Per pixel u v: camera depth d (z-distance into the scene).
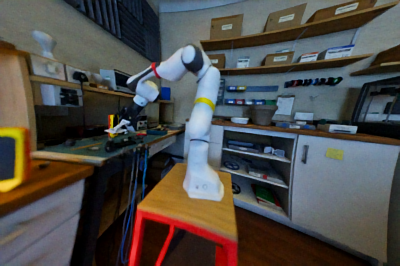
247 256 0.985
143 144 0.850
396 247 1.088
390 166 1.015
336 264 1.083
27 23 0.869
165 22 1.880
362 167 1.042
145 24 1.625
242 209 1.335
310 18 1.375
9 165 0.441
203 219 0.487
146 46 1.614
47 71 0.717
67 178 0.501
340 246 1.190
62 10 0.988
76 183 0.533
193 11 1.768
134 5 1.475
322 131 1.151
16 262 0.465
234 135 1.739
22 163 0.450
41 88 0.705
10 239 0.410
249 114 1.689
